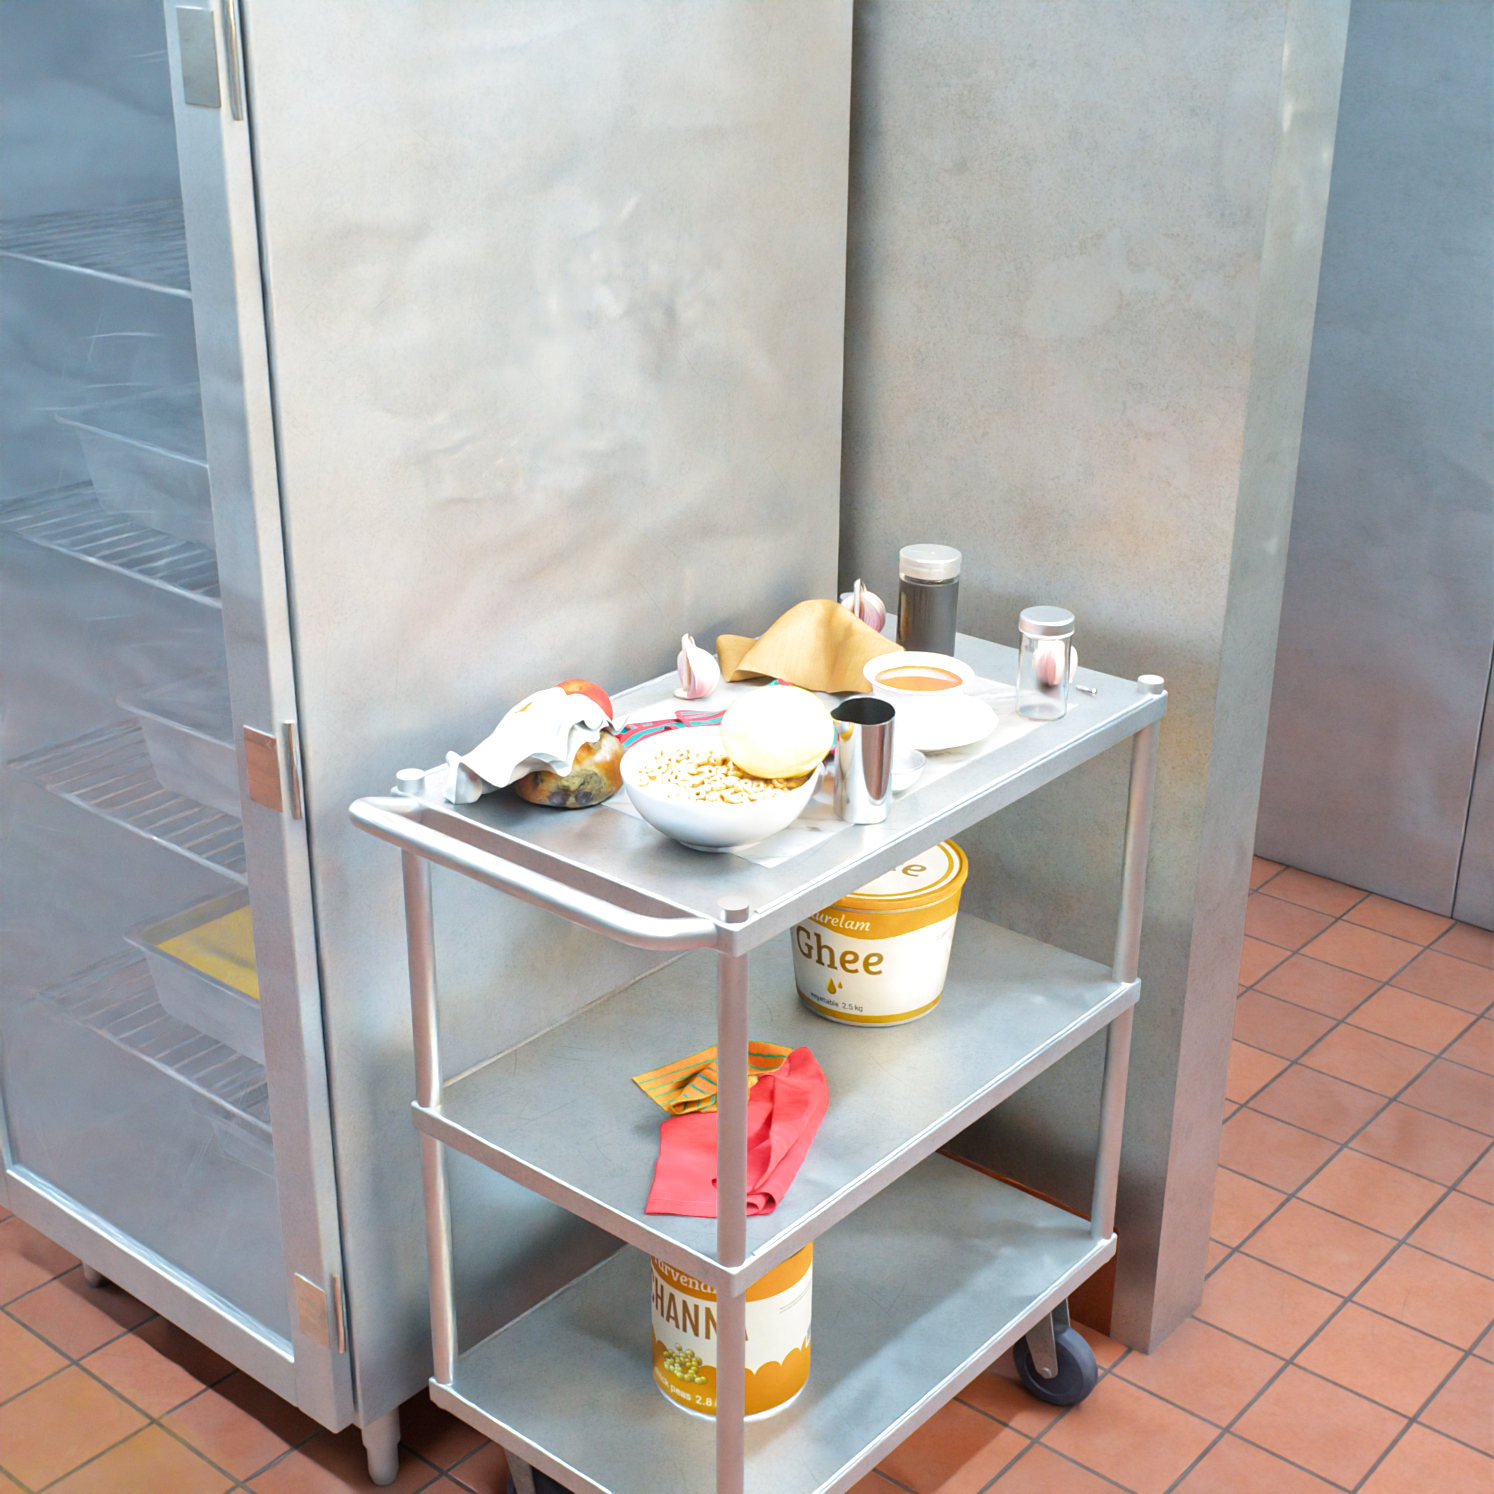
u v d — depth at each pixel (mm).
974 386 2235
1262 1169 2841
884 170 2225
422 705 1946
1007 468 2239
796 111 2126
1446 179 3139
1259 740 2268
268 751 1833
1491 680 3331
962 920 2353
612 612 2114
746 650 2163
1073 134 2071
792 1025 2143
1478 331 3177
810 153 2160
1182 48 1972
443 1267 2072
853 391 2339
